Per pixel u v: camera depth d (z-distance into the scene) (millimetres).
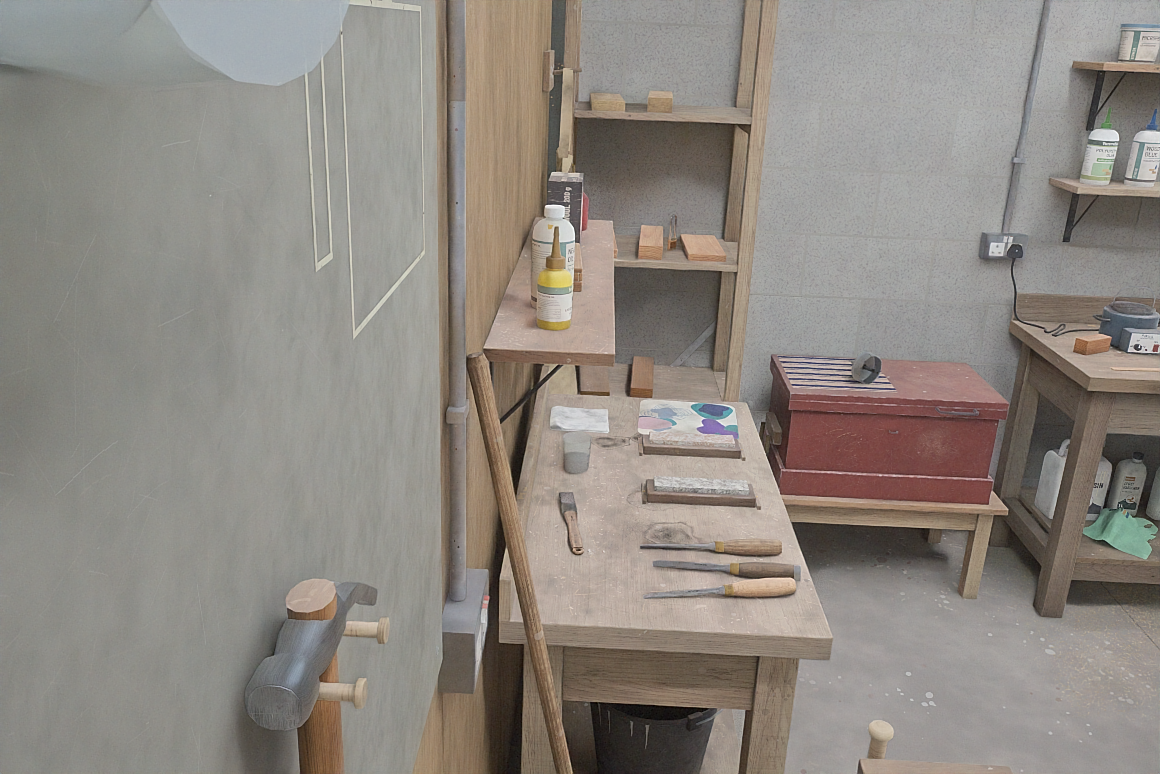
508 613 1637
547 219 1652
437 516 991
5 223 250
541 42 2459
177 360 356
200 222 371
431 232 879
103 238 299
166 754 363
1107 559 3172
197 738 391
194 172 363
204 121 370
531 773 1798
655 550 1884
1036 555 3328
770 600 1732
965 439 3150
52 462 277
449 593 1234
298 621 459
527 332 1561
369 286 650
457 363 1108
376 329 677
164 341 345
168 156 341
